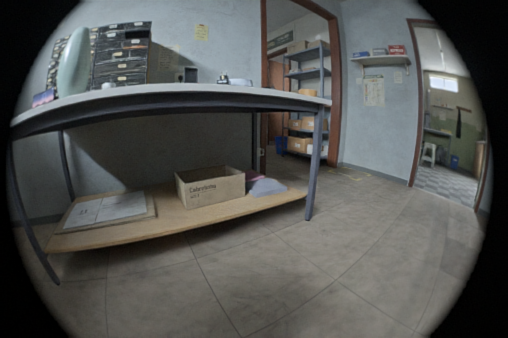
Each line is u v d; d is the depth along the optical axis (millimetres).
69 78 335
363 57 1601
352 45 1860
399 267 623
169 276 666
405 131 1595
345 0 1569
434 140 3262
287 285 645
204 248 870
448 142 2856
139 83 898
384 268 646
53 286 375
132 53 762
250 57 1364
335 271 692
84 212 708
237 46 1278
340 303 523
